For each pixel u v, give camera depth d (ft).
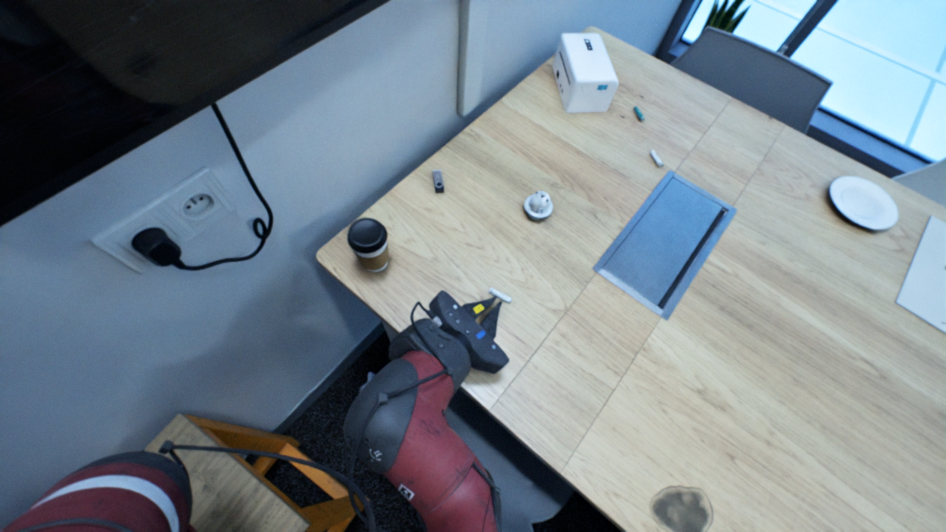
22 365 1.606
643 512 1.914
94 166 1.196
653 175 2.876
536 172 2.834
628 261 2.535
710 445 2.067
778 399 2.192
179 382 2.429
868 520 1.948
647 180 2.852
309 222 2.472
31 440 1.854
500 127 3.014
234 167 1.816
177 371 2.355
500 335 2.276
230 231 2.025
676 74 3.400
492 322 2.116
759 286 2.507
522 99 3.165
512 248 2.541
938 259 2.659
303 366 3.660
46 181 1.125
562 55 3.101
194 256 1.944
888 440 2.123
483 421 2.970
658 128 3.095
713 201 2.802
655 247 2.593
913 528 1.942
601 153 2.947
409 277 2.412
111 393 2.060
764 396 2.196
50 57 0.979
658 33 6.501
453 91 2.840
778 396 2.200
